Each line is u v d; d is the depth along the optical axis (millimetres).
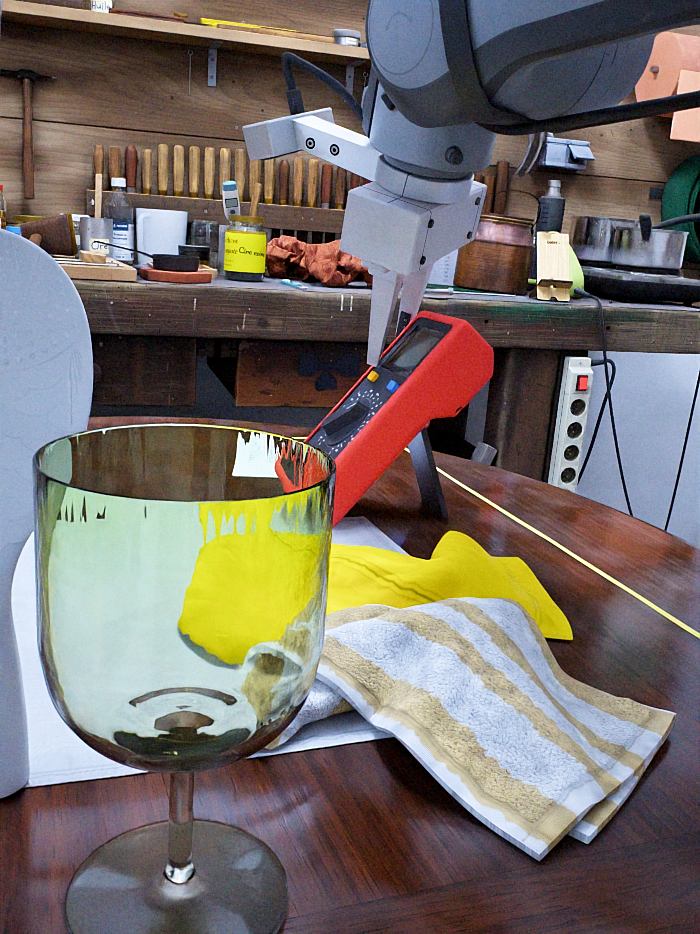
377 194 623
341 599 528
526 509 750
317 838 331
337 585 536
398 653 419
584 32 404
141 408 2390
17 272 300
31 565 557
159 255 1823
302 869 315
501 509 743
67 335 312
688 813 362
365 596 524
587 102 523
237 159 2228
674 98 450
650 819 356
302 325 1820
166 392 1824
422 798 359
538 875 320
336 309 1831
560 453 2057
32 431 321
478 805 347
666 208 2605
